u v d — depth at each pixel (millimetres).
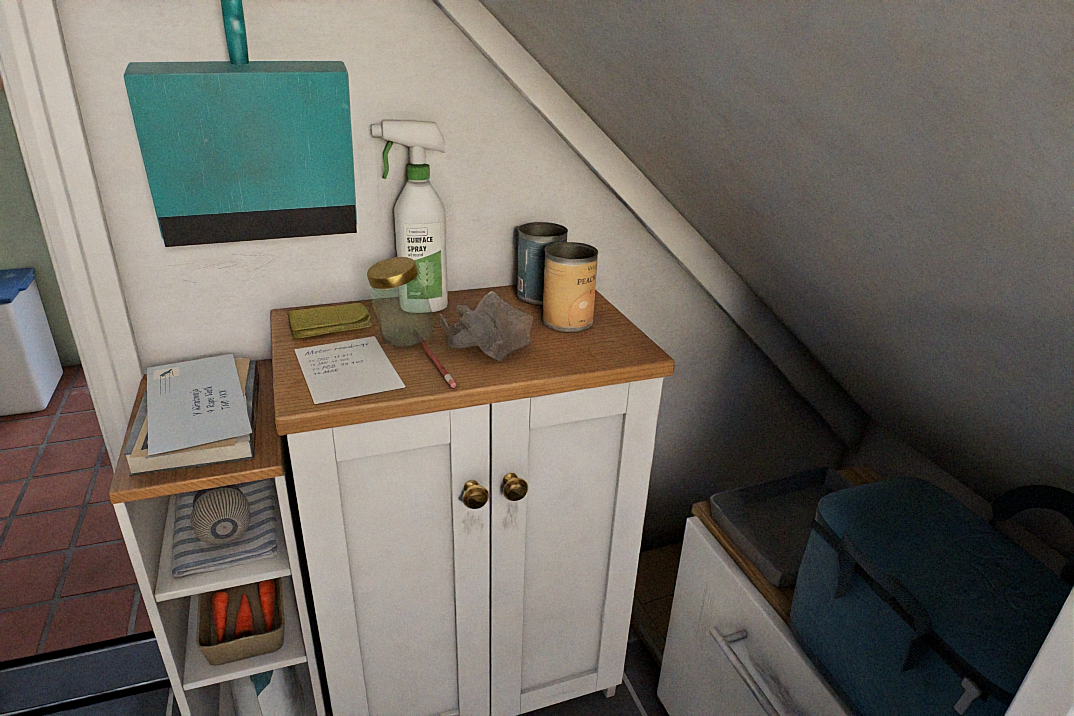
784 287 1016
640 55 608
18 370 1940
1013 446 789
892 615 669
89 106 832
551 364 894
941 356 703
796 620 825
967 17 268
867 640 703
